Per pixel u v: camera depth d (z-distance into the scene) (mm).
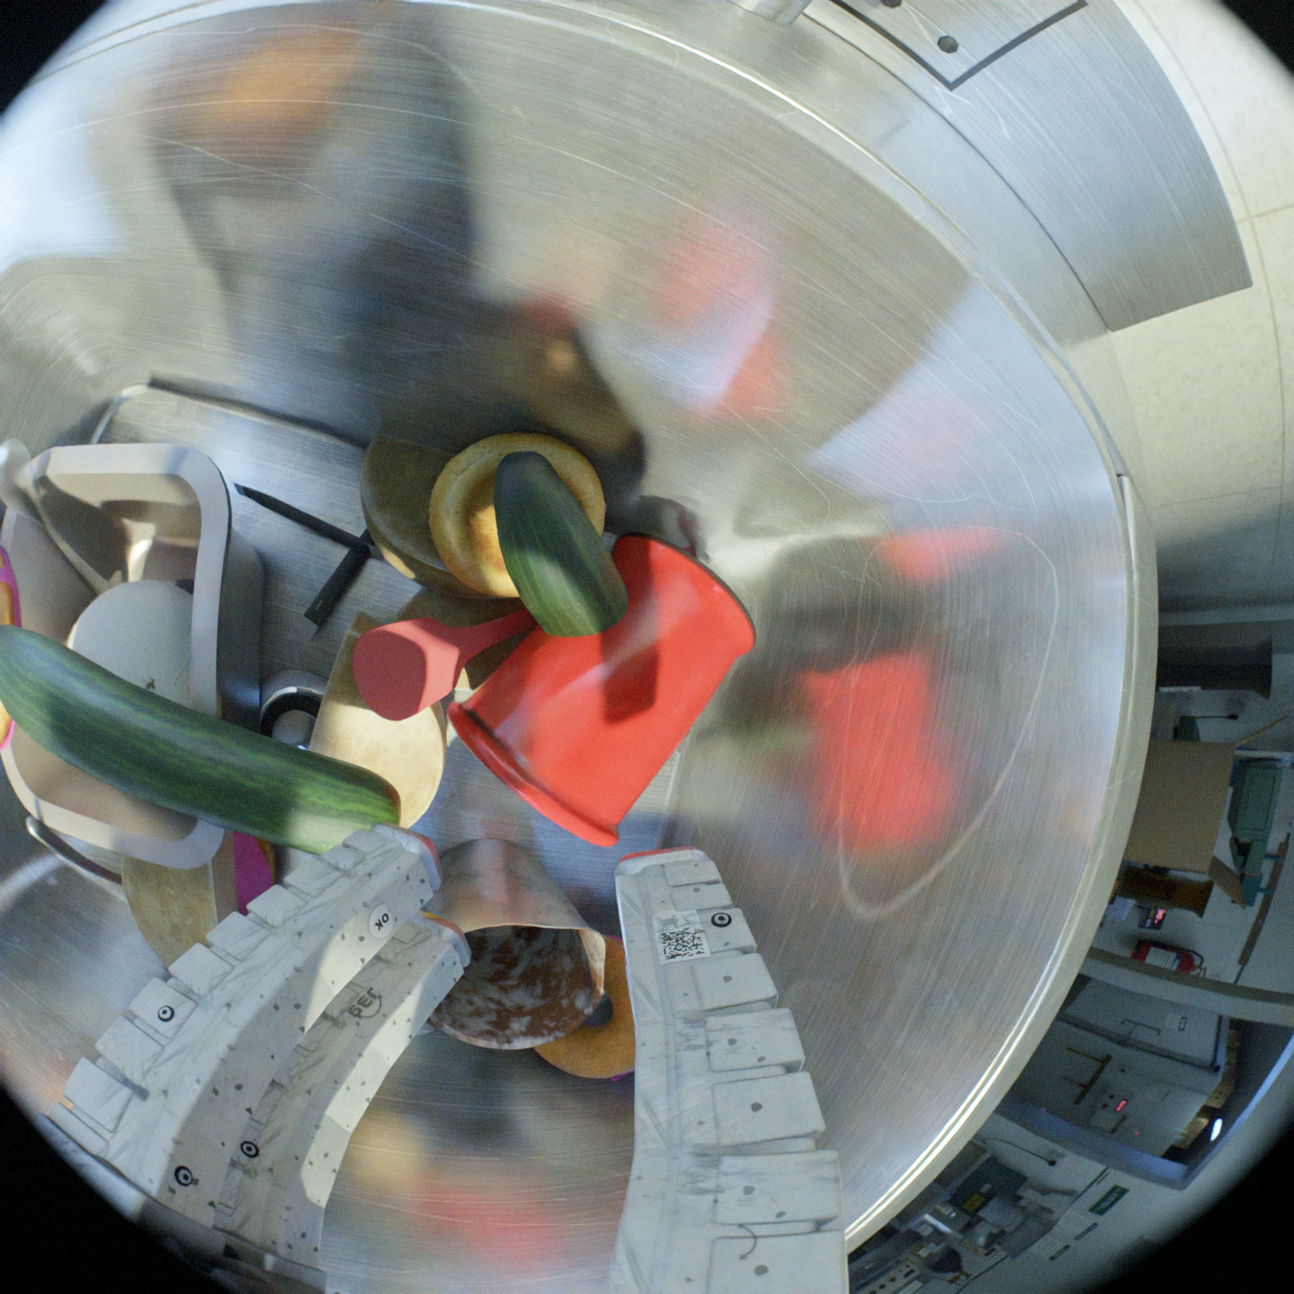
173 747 85
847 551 203
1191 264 77
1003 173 101
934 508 152
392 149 54
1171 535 308
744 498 204
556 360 131
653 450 180
